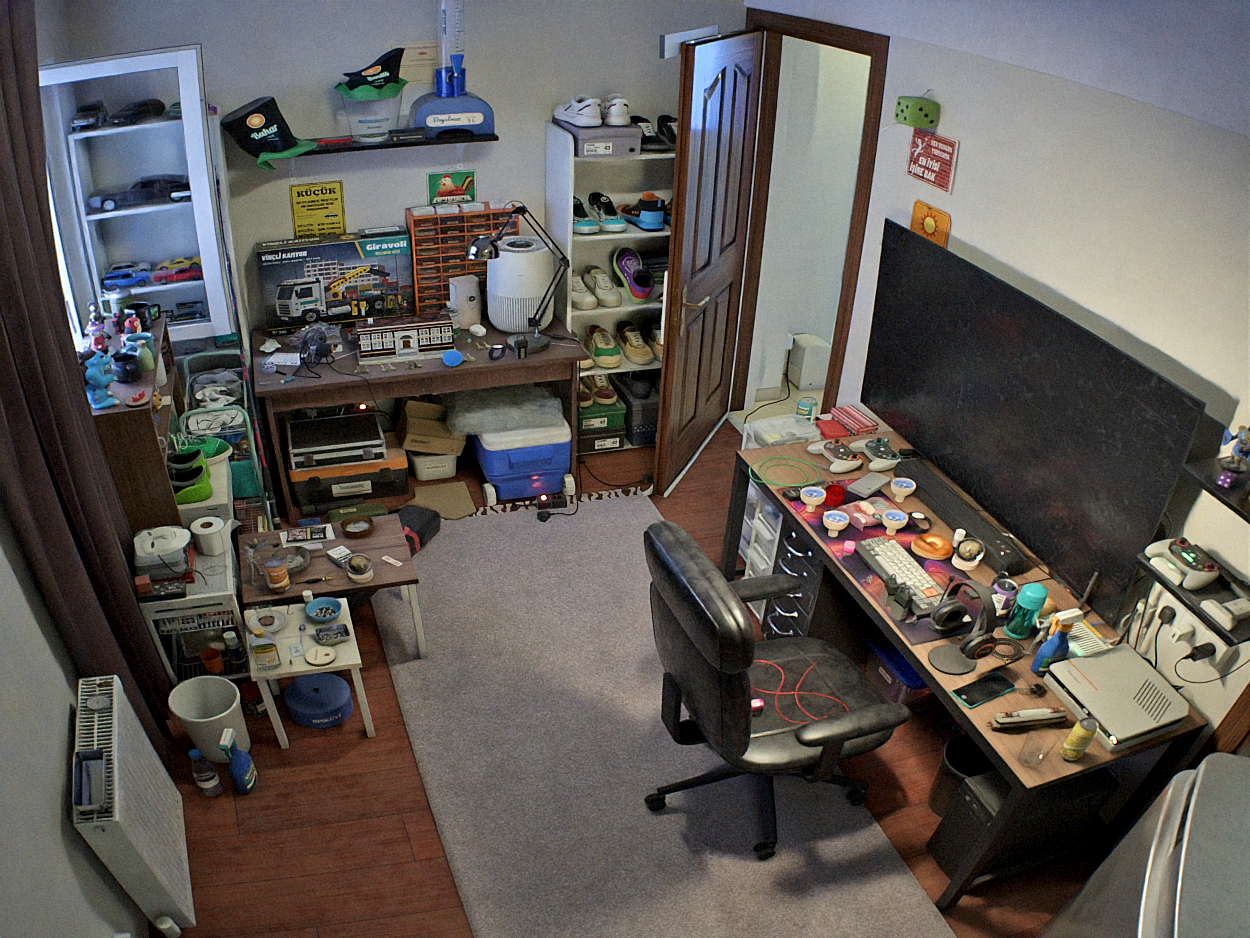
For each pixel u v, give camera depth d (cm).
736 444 461.8
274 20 327.4
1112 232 226.1
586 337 442.1
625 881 252.8
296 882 247.3
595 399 439.8
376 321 375.1
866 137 318.2
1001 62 246.3
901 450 326.3
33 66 205.9
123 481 289.9
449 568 375.3
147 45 318.3
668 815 274.3
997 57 244.4
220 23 321.8
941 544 275.8
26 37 200.1
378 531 329.1
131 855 193.7
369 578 305.7
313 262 381.1
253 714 302.5
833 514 284.7
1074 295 245.4
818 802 278.3
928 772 288.5
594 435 442.5
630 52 373.9
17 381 194.3
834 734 222.3
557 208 388.9
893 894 247.0
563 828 269.3
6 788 161.3
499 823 270.2
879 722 225.4
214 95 339.1
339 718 301.9
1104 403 229.3
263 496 359.1
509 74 367.2
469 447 453.6
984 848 218.7
